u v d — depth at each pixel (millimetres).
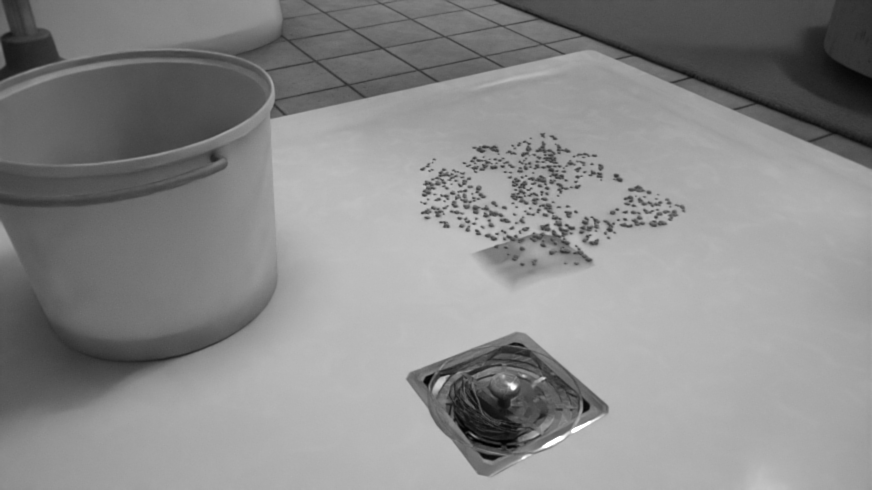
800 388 481
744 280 579
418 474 423
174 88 573
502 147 771
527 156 754
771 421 457
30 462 428
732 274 585
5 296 557
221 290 495
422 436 447
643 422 457
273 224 540
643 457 434
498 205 673
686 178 716
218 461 430
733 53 1026
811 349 512
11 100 511
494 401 479
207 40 992
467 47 1059
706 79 945
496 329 530
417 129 806
